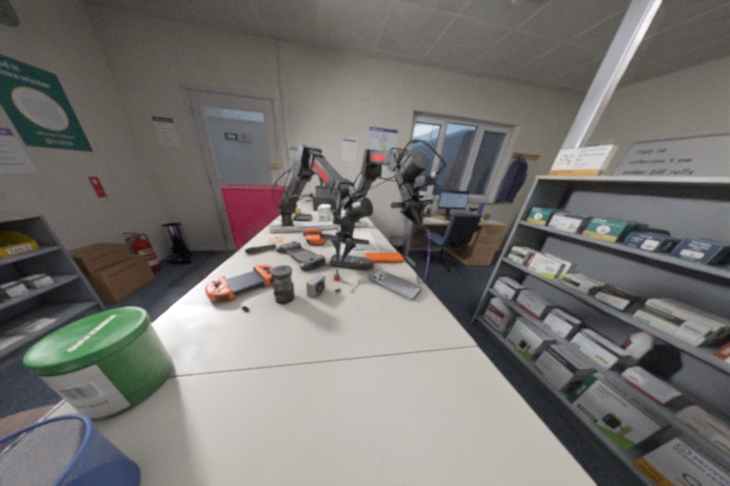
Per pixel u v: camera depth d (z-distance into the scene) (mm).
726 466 621
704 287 753
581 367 971
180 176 2275
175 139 2113
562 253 1212
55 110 1455
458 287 2218
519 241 1305
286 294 418
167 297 1715
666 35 1524
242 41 1862
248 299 435
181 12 1635
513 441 225
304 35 1806
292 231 939
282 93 2069
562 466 207
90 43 1669
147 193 2194
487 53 1880
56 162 1463
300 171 669
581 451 893
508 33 1616
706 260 634
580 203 1126
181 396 245
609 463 848
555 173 1078
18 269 1274
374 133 2392
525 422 244
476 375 299
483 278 2472
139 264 1789
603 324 1031
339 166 2501
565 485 194
